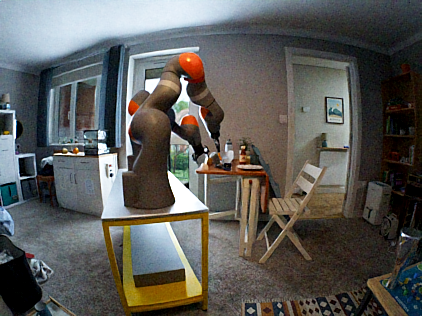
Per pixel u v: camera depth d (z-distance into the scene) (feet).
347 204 6.812
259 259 4.793
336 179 10.108
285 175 7.047
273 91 6.805
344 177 9.994
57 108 9.197
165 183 2.913
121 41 7.364
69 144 8.399
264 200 4.648
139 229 4.848
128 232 5.240
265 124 6.983
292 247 5.233
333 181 10.141
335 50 6.160
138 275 3.024
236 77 6.965
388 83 5.660
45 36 5.287
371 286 1.618
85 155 6.828
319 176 4.185
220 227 6.877
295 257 4.693
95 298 2.955
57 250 4.299
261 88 6.865
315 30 5.984
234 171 4.745
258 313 2.882
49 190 7.251
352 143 6.733
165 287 3.137
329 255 4.490
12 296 1.683
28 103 8.292
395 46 4.924
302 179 5.140
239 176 6.762
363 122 6.284
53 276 3.200
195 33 6.975
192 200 3.168
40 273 3.025
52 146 8.780
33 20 3.946
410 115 4.894
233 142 7.238
